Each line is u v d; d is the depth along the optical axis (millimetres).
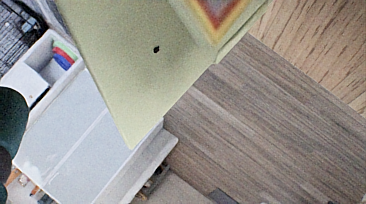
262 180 3077
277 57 1654
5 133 93
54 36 3451
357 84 201
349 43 182
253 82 1954
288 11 193
